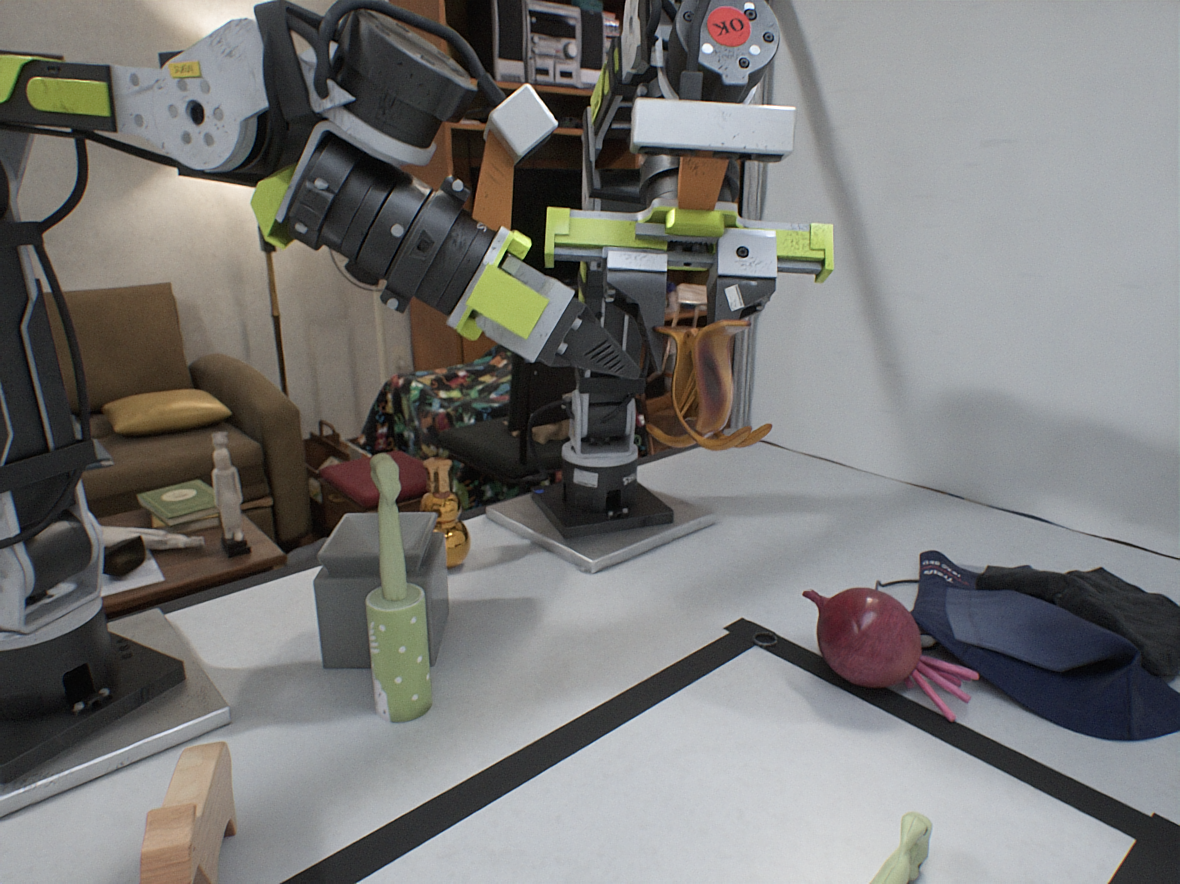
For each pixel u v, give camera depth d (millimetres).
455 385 3084
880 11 1043
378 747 603
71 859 503
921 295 1073
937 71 1001
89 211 2859
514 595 828
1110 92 874
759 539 960
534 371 2065
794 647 734
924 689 648
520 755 595
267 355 3384
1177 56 821
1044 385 986
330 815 538
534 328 385
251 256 3250
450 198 416
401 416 3037
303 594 830
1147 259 875
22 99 429
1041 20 909
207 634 756
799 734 618
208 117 395
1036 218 953
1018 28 928
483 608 803
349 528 737
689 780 570
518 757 593
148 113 411
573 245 509
